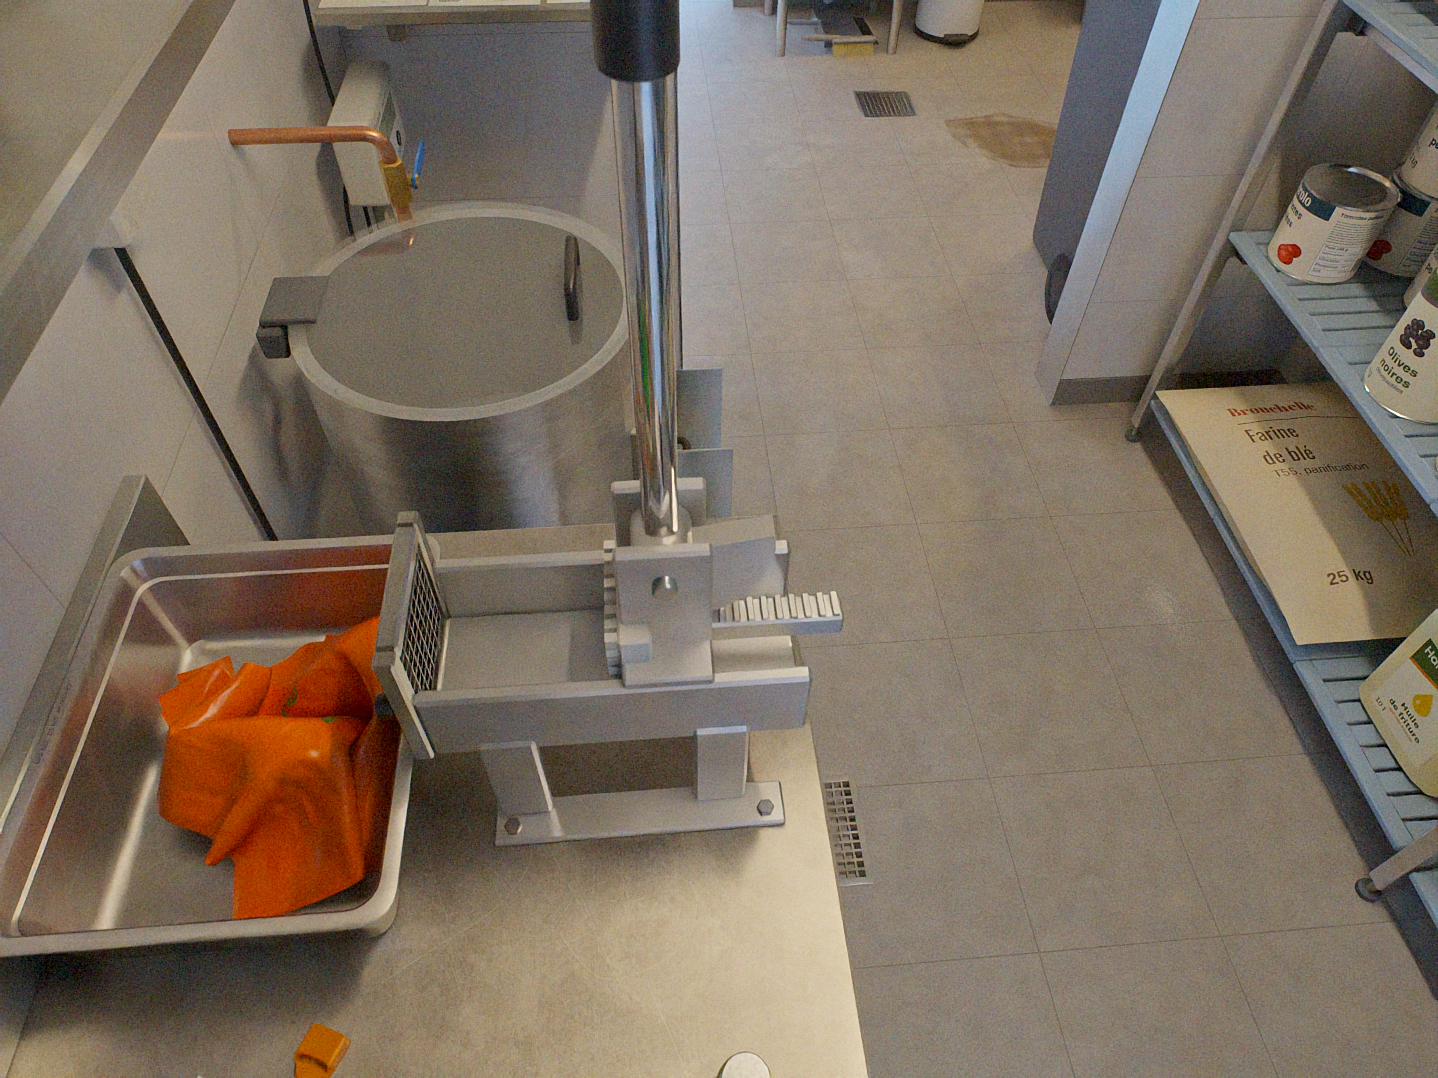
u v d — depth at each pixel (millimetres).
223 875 723
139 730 774
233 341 1110
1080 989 1496
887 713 1806
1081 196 2432
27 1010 658
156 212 949
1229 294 2160
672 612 616
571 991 675
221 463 1061
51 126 340
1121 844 1648
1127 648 1909
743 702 653
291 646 855
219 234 1089
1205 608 1975
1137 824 1672
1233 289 2150
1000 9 3899
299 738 709
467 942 695
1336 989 1502
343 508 1468
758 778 781
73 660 727
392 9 1279
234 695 748
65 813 682
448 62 1633
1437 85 1416
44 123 341
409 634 635
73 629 745
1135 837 1657
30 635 724
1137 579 2021
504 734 658
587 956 690
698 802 758
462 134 1730
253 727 710
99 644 741
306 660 828
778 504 2143
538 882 724
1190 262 2083
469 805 762
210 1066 641
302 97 1389
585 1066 644
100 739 728
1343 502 1796
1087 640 1920
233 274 1120
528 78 1665
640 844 744
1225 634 1934
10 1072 637
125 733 757
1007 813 1681
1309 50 1607
